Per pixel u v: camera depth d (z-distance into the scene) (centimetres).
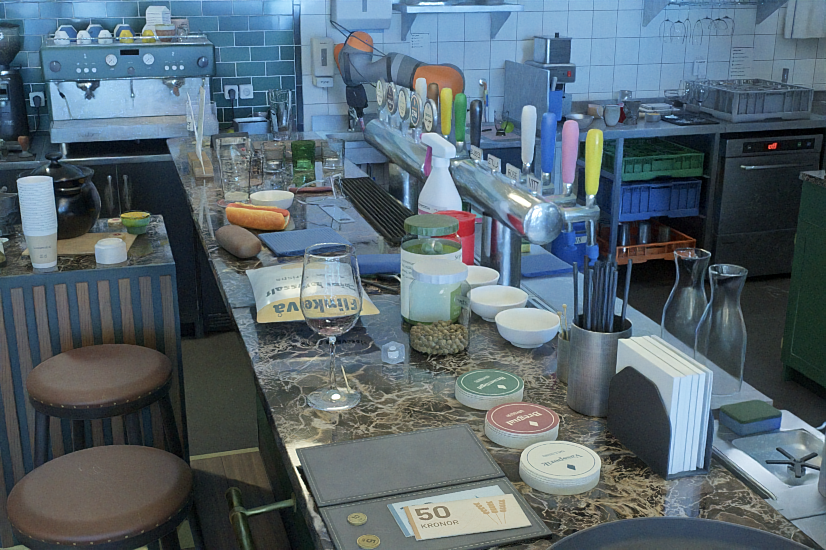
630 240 575.0
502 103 548.1
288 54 505.9
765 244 551.0
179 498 193.9
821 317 399.4
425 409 134.4
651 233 587.0
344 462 118.3
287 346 155.6
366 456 119.6
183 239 455.5
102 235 305.7
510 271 196.7
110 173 437.2
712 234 545.0
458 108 247.1
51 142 431.4
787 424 186.0
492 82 542.8
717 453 176.1
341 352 153.4
